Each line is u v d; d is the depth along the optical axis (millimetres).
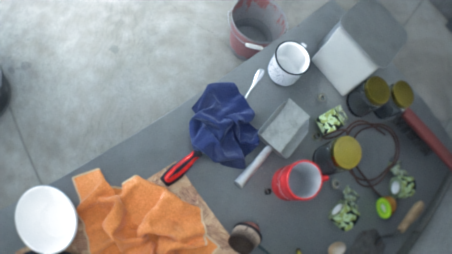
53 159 1313
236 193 564
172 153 608
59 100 1477
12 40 1660
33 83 1520
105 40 1676
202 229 510
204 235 513
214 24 1749
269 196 559
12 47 1635
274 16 1544
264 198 557
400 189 503
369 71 565
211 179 580
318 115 654
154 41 1680
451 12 1792
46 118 1422
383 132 620
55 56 1613
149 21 1750
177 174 555
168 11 1791
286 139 624
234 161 594
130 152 606
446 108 1451
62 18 1751
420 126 567
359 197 542
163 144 618
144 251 471
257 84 696
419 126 568
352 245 486
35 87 1509
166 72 1582
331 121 592
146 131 632
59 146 1350
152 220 511
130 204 542
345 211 485
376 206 526
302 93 684
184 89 1533
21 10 1781
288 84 680
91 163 589
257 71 710
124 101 1490
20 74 1545
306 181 553
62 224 505
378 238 484
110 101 1487
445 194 512
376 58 529
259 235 472
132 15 1771
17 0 1825
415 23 1816
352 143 515
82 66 1586
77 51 1634
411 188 495
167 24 1742
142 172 585
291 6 1840
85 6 1801
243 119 617
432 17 1859
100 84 1534
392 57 531
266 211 542
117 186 567
